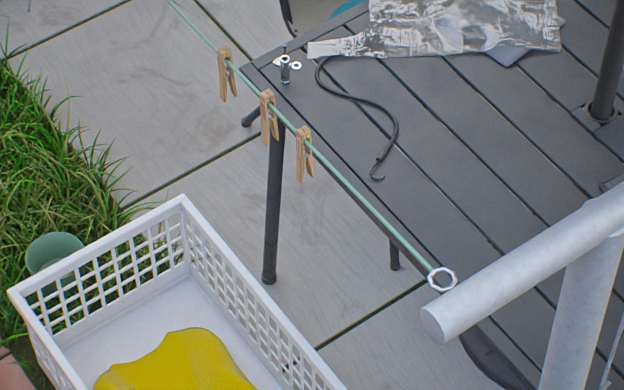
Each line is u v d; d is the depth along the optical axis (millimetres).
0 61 3818
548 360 1574
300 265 3433
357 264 3434
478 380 3241
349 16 2927
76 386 2915
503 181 2672
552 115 2765
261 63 2850
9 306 3300
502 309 2498
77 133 3685
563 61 2850
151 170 3611
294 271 3422
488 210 2628
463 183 2666
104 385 3181
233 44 3872
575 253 1349
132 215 3416
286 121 1473
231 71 1550
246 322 3212
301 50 2872
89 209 3540
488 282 1313
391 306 3362
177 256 3450
